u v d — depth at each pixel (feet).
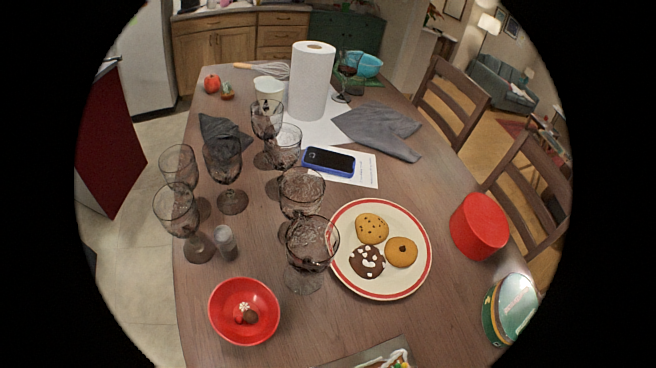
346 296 1.353
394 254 1.531
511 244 1.770
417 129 2.736
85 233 3.124
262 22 5.434
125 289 2.804
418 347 1.144
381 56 7.927
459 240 1.658
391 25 6.894
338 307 1.298
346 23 6.759
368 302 1.340
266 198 1.750
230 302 1.172
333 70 3.486
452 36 10.462
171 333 2.620
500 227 1.582
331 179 1.971
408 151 2.385
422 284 1.455
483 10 8.424
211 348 0.985
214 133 2.117
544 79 11.746
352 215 1.705
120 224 3.582
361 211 1.741
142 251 3.394
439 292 1.419
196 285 1.221
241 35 5.542
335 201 1.832
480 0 7.897
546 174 1.963
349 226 1.655
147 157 4.879
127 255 3.234
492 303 1.228
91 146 2.688
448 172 2.298
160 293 3.012
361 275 1.399
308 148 2.089
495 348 1.084
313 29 6.661
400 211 1.781
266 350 1.054
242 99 2.596
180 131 5.667
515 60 11.786
